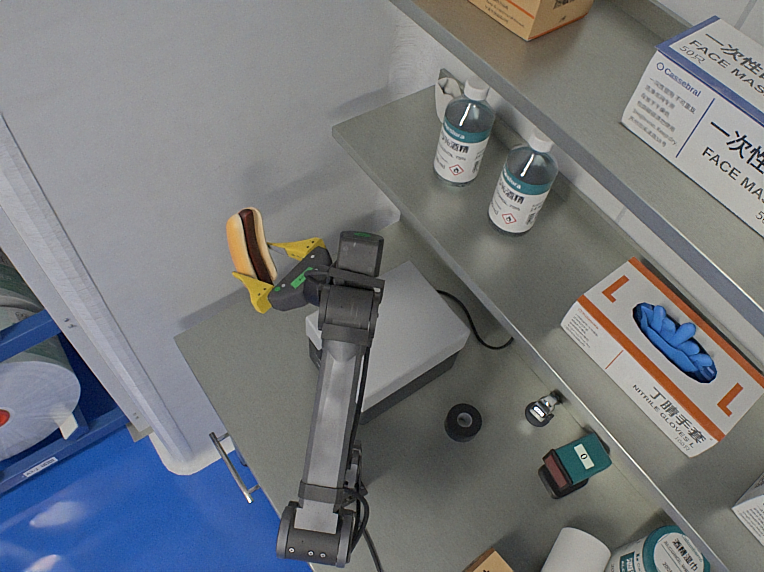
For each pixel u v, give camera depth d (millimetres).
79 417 1731
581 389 759
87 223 922
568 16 648
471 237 878
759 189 490
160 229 1035
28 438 1672
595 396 755
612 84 608
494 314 829
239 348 1212
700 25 526
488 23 648
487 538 1049
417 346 1069
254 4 812
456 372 1223
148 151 893
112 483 1849
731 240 504
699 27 523
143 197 956
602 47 643
